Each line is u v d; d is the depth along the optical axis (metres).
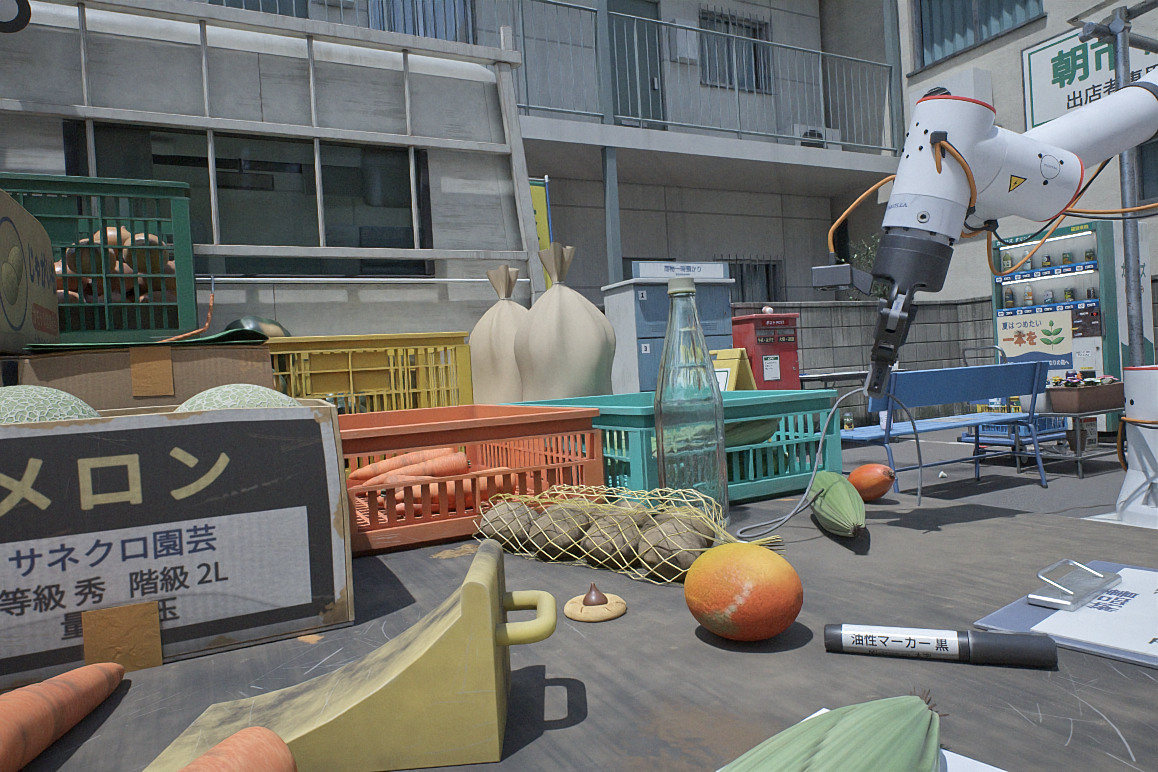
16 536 0.525
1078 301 6.404
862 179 9.187
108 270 1.360
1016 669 0.468
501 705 0.415
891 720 0.307
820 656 0.507
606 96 7.199
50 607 0.534
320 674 0.528
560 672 0.506
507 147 2.117
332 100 1.945
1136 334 2.870
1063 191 0.802
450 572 0.787
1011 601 0.593
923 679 0.462
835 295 10.326
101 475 0.549
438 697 0.391
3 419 0.660
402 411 1.403
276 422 0.606
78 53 1.693
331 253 1.893
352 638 0.600
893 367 7.232
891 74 9.056
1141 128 0.963
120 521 0.553
